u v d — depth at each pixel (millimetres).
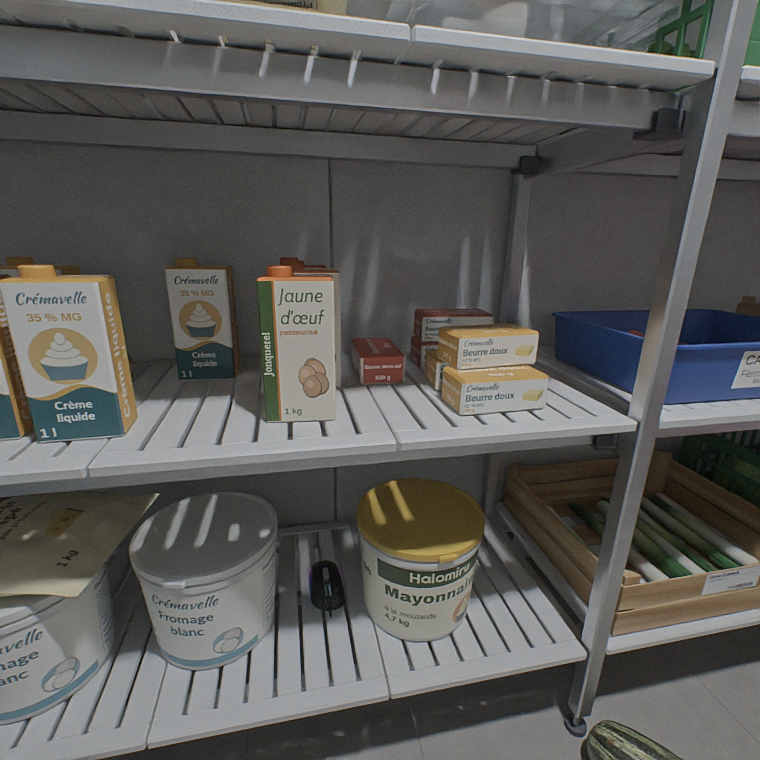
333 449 510
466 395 592
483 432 552
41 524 624
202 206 802
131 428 549
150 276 820
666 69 456
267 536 696
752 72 476
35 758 566
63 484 505
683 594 757
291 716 627
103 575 674
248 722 614
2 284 446
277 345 538
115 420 514
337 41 397
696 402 673
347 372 794
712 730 800
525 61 434
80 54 390
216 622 653
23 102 612
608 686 876
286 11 373
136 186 771
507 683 878
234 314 747
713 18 471
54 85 405
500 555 947
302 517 1049
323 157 742
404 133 752
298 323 533
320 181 831
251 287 864
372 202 862
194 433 538
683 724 809
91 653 657
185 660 674
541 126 688
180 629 649
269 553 697
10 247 760
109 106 621
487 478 1079
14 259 630
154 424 567
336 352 691
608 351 744
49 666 603
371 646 730
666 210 1001
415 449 534
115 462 464
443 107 466
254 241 839
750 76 477
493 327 677
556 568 912
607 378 755
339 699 645
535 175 823
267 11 370
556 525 896
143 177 769
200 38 403
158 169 770
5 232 752
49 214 757
